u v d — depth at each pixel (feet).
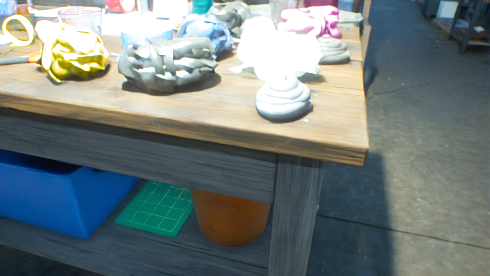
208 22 2.153
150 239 3.344
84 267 3.072
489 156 6.078
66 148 2.026
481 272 3.896
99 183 3.365
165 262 3.099
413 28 15.587
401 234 4.399
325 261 4.011
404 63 10.850
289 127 1.424
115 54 2.259
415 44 13.011
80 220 3.185
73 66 1.817
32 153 2.144
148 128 1.559
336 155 1.350
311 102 1.557
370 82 9.273
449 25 14.056
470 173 5.609
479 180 5.443
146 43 1.706
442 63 10.934
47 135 2.018
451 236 4.377
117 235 3.374
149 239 3.348
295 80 1.516
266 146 1.424
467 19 17.157
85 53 1.784
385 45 12.780
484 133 6.833
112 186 3.592
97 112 1.601
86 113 1.624
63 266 3.885
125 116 1.563
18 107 1.742
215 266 3.071
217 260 3.130
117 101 1.631
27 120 2.004
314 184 1.608
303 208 1.699
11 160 3.799
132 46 1.657
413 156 6.041
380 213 4.742
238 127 1.423
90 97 1.669
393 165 5.784
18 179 3.132
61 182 2.964
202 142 1.708
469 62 11.088
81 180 3.095
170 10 3.189
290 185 1.651
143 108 1.566
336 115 1.531
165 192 3.955
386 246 4.220
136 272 2.998
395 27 15.694
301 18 2.546
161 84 1.665
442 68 10.479
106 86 1.798
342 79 1.944
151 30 2.600
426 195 5.096
